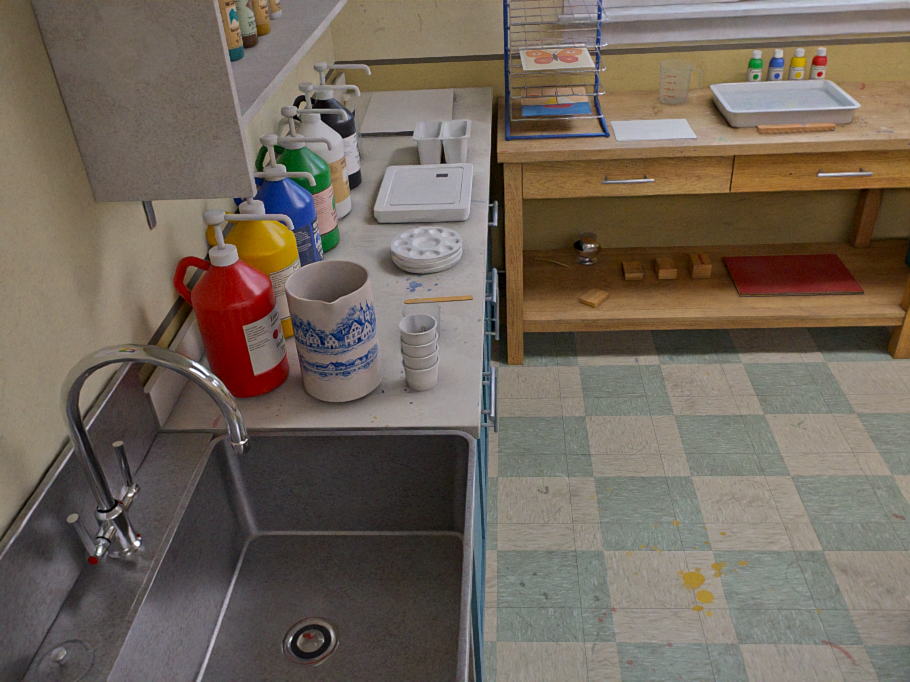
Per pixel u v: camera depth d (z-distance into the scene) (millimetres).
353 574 1416
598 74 2763
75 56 1149
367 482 1437
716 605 2119
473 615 1673
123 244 1368
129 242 1390
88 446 1085
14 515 1058
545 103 2763
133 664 1074
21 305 1081
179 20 1114
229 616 1356
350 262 1447
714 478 2512
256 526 1504
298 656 1283
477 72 3065
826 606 2097
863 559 2218
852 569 2192
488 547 2329
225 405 1025
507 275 2867
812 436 2650
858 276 3103
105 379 1300
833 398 2808
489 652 2039
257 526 1504
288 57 1504
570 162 2622
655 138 2613
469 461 1311
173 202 1575
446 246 1876
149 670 1115
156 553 1183
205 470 1341
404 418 1414
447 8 2943
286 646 1299
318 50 2804
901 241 3320
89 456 1091
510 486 2533
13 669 999
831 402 2790
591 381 2969
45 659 1032
